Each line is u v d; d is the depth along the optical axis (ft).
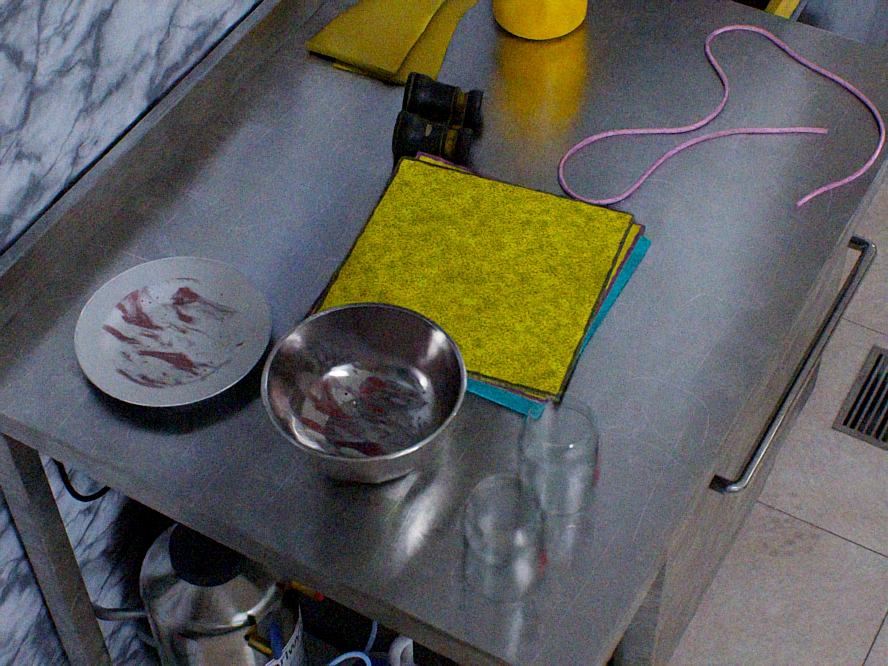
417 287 5.239
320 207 5.538
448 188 5.537
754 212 5.464
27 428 4.963
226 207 5.551
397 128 5.578
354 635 7.165
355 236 5.442
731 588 7.918
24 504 5.450
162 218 5.524
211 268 5.271
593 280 5.238
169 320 5.197
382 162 5.677
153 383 5.015
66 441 4.907
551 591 4.513
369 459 4.510
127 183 5.536
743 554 8.045
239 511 4.720
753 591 7.904
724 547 6.786
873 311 9.070
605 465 4.791
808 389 7.238
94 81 5.296
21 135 5.065
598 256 5.307
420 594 4.518
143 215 5.537
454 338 5.090
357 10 6.155
